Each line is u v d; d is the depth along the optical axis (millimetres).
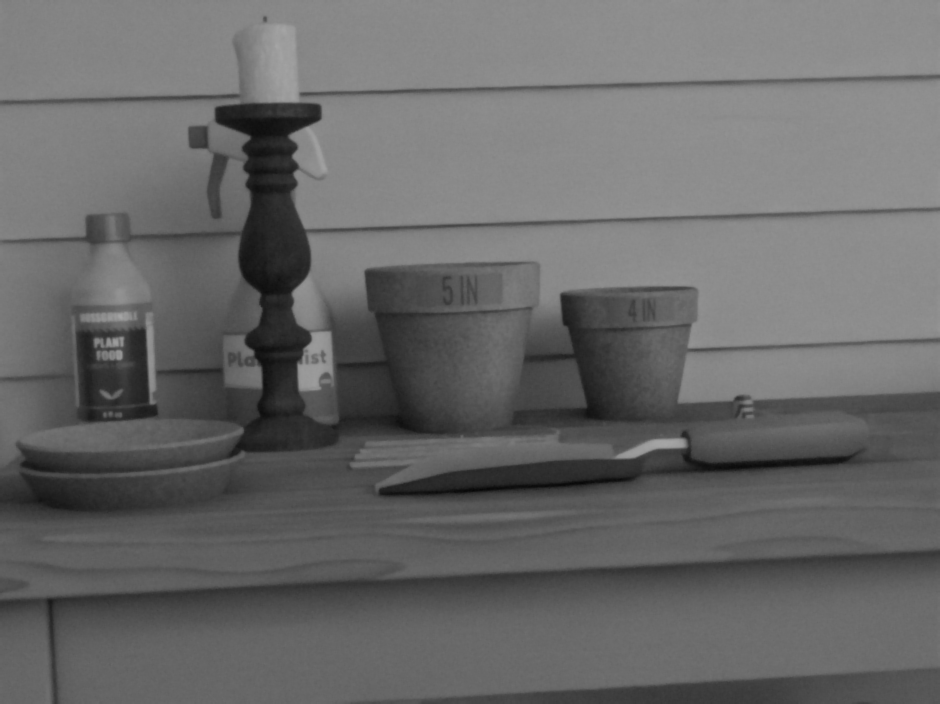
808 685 1366
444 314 1154
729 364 1342
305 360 1197
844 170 1335
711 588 891
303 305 1197
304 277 1131
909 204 1340
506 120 1310
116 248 1194
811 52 1324
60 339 1289
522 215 1313
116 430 1001
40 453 900
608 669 889
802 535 866
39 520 878
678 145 1323
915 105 1339
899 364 1354
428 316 1157
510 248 1319
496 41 1302
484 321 1160
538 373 1329
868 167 1336
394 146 1303
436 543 849
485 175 1310
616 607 887
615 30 1310
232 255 1300
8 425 1293
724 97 1325
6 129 1277
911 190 1340
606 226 1325
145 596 864
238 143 1196
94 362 1184
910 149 1339
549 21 1305
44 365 1289
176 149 1288
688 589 890
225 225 1293
